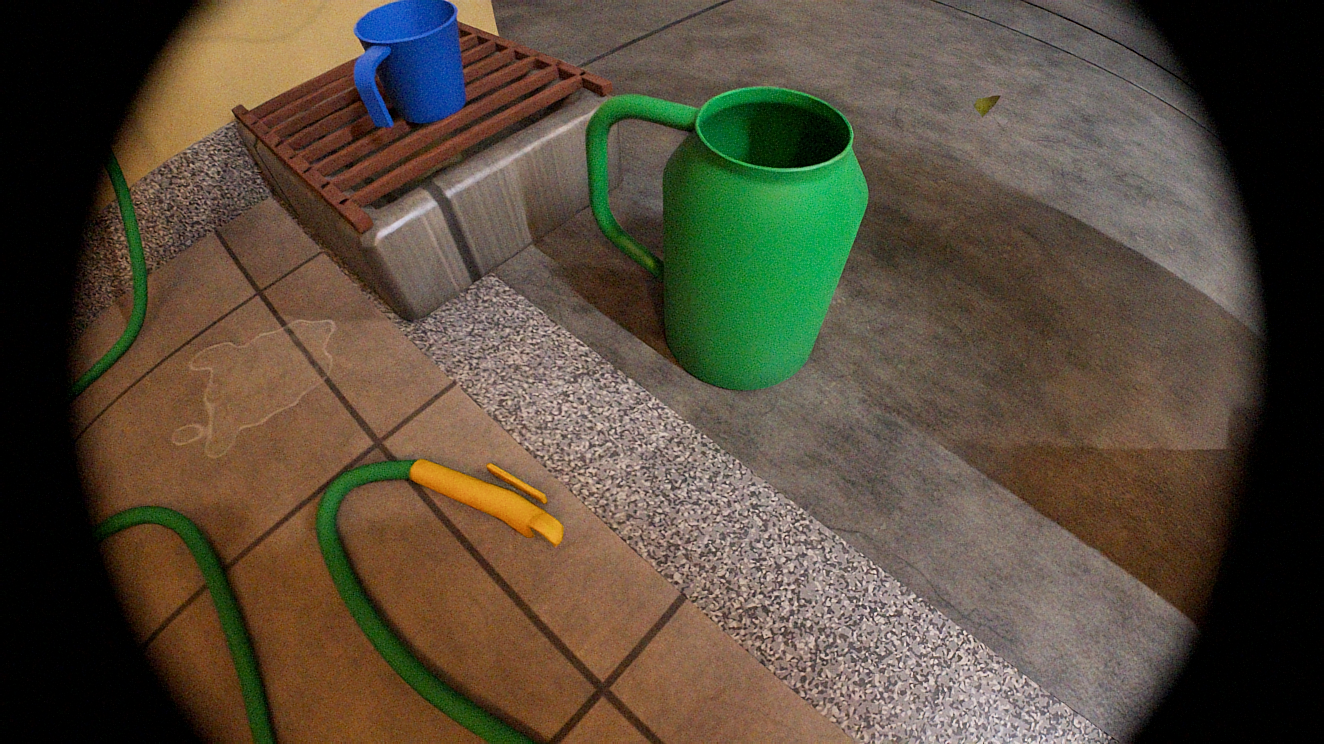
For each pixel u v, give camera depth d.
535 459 0.466
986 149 0.746
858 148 0.738
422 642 0.379
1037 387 0.505
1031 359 0.525
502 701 0.357
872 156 0.727
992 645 0.373
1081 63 0.955
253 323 0.560
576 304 0.570
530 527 0.404
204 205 0.629
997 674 0.360
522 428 0.483
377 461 0.465
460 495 0.426
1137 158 0.755
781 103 0.392
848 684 0.362
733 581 0.406
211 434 0.479
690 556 0.417
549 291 0.581
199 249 0.638
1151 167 0.743
